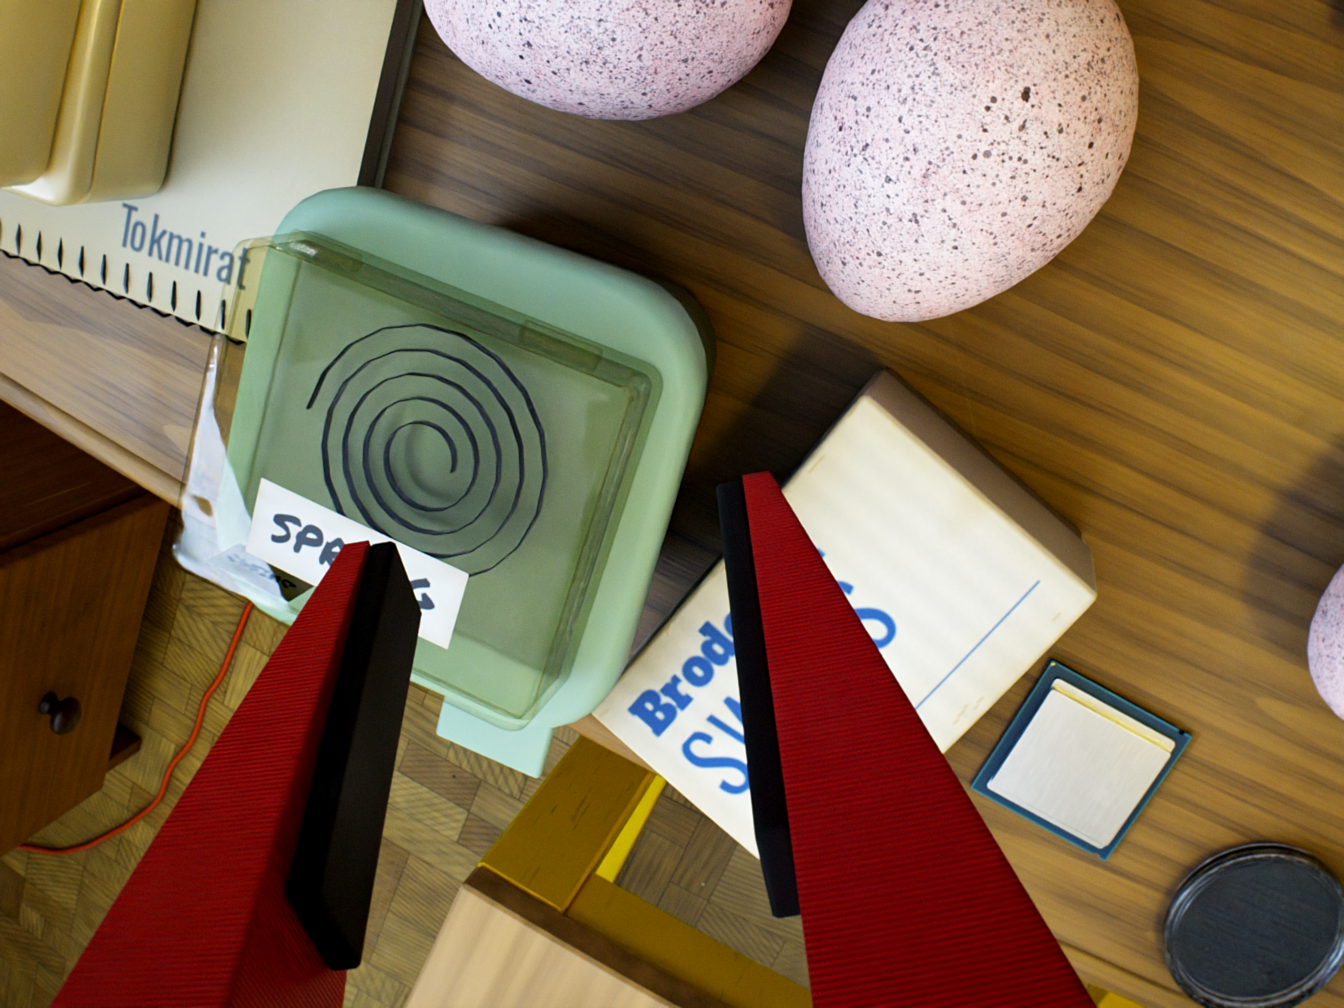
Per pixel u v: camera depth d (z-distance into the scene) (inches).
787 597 3.07
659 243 11.59
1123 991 11.39
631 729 10.56
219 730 47.30
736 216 11.36
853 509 9.74
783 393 11.47
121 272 12.68
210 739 47.51
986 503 9.46
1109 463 10.74
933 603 9.67
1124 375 10.60
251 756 2.90
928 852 2.28
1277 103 9.91
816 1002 2.03
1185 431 10.52
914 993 2.00
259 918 2.46
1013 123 8.38
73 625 38.99
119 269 12.68
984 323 10.88
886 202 8.88
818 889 2.25
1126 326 10.54
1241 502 10.46
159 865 2.60
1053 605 9.41
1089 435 10.76
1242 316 10.25
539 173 11.82
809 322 11.31
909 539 9.65
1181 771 10.92
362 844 2.92
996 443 11.00
